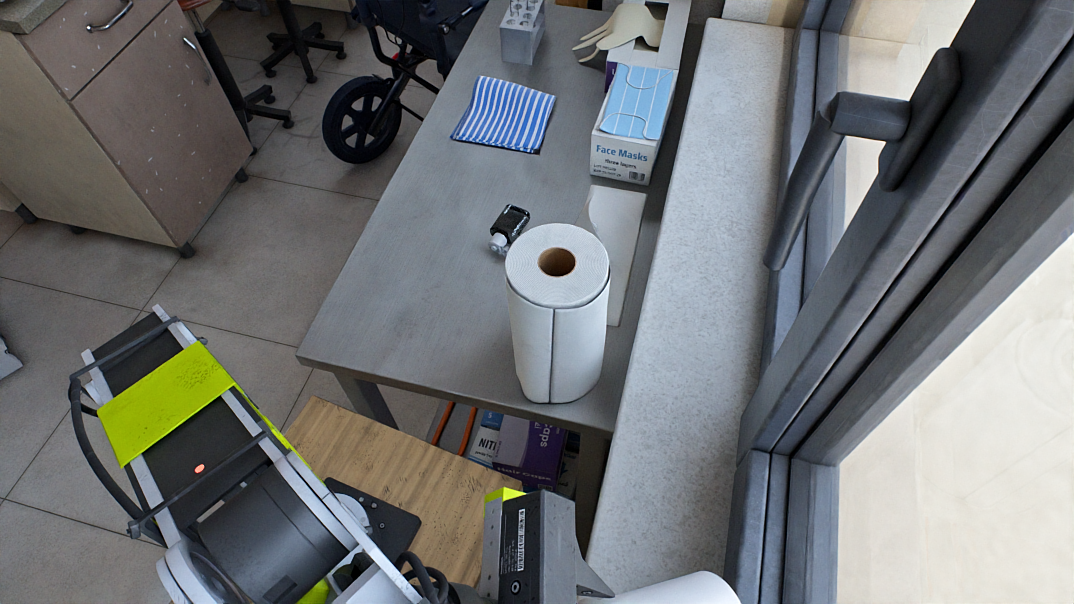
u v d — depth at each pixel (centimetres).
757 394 60.0
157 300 199.3
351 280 95.9
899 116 31.1
